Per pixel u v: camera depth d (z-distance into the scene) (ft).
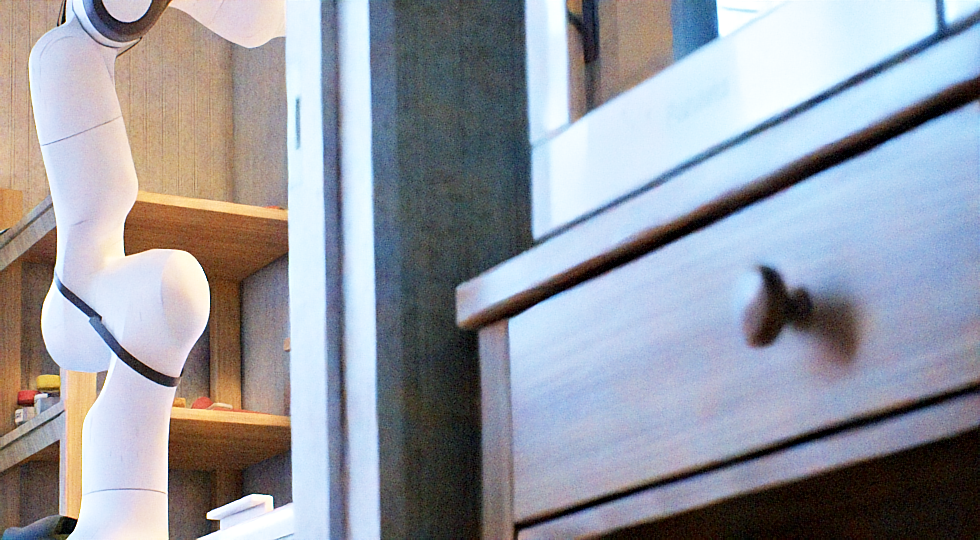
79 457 13.271
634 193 3.919
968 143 3.059
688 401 3.610
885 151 3.214
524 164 4.545
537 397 4.031
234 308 15.720
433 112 4.437
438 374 4.338
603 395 3.837
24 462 14.072
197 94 16.010
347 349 4.370
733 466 3.670
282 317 15.134
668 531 3.857
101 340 8.705
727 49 3.680
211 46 16.144
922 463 3.289
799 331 3.354
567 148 4.109
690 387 3.608
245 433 14.263
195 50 16.062
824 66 3.448
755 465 3.461
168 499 15.338
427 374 4.323
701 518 3.725
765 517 3.751
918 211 3.142
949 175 3.089
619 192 3.943
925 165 3.135
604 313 3.851
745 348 3.483
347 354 4.369
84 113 8.569
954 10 3.191
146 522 8.534
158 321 8.539
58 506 14.871
